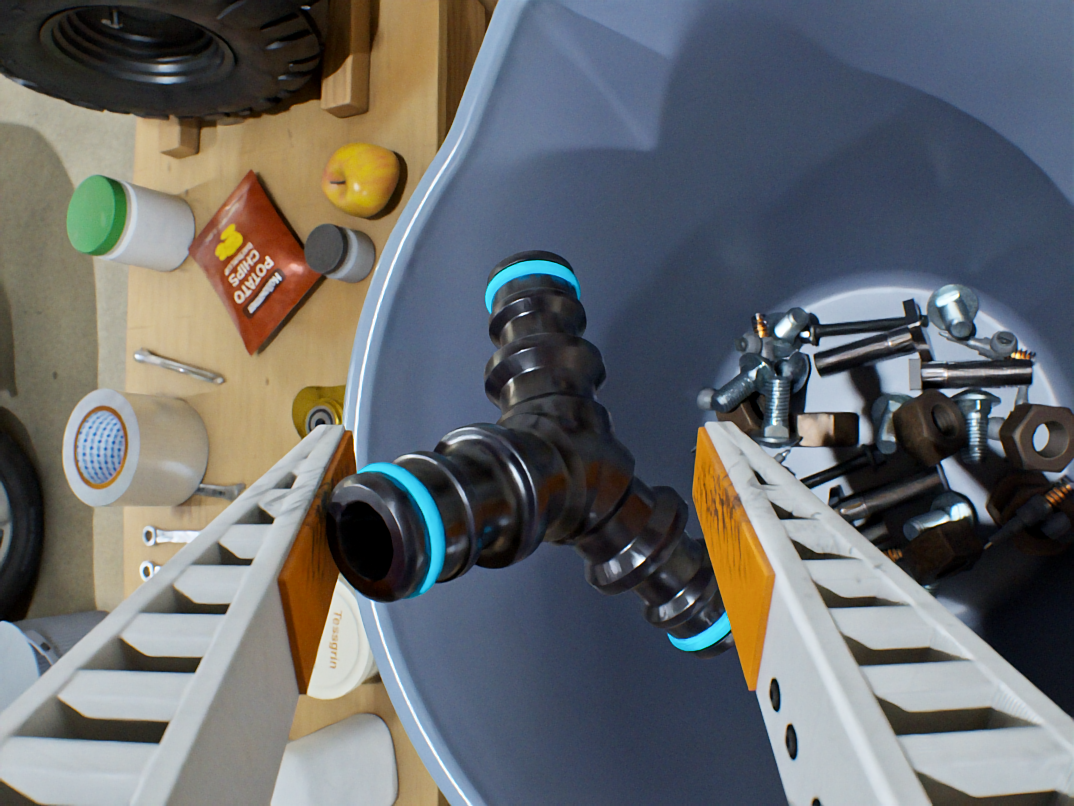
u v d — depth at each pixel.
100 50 0.794
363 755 0.752
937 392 0.419
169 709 0.069
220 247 0.884
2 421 2.347
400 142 0.828
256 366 0.896
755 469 0.110
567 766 0.284
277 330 0.886
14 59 0.734
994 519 0.411
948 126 0.302
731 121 0.312
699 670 0.383
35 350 2.288
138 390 0.980
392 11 0.843
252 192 0.883
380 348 0.278
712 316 0.452
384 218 0.831
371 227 0.838
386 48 0.843
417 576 0.096
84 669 0.072
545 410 0.125
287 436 0.872
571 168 0.300
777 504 0.102
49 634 1.883
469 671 0.286
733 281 0.437
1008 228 0.358
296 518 0.097
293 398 0.871
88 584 2.135
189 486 0.910
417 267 0.279
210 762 0.066
